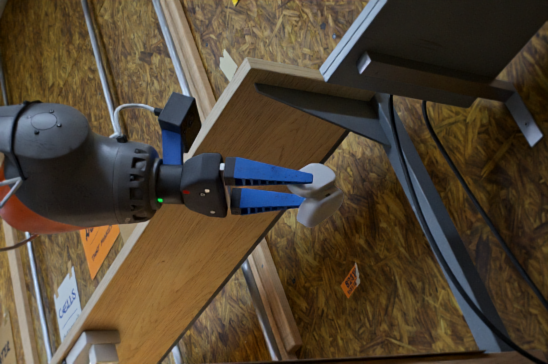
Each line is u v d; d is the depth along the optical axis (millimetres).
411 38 1038
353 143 1451
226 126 1230
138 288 1516
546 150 1117
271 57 1679
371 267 1388
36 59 2872
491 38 1084
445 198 1264
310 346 1505
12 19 3152
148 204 1034
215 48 1864
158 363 1783
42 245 2675
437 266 1267
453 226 1158
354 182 1441
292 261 1569
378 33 1013
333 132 1319
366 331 1386
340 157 1477
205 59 1897
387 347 1342
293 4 1630
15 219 1045
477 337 1073
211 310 1792
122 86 2258
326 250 1489
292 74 1185
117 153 1025
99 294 1502
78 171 1007
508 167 1169
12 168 1009
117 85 2286
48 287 2604
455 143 1255
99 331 1593
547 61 1125
